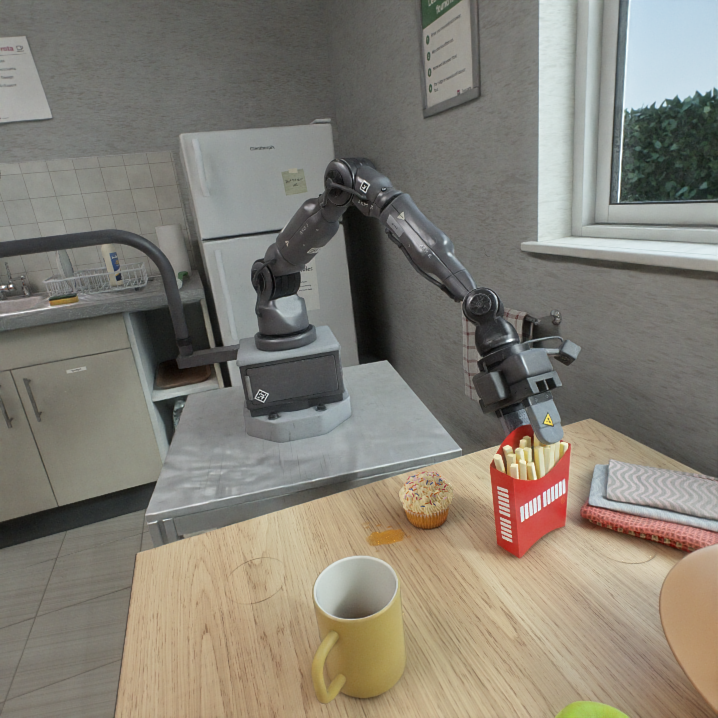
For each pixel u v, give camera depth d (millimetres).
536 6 1095
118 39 2101
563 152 1201
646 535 613
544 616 529
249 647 532
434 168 1657
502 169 1319
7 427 1817
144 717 472
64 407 1863
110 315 1833
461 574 597
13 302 2115
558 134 1184
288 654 519
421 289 1944
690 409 938
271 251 948
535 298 1298
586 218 1230
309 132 1852
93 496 1984
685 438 961
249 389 987
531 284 1302
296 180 1880
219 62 2245
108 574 1772
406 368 2269
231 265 1882
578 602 541
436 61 1503
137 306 1819
